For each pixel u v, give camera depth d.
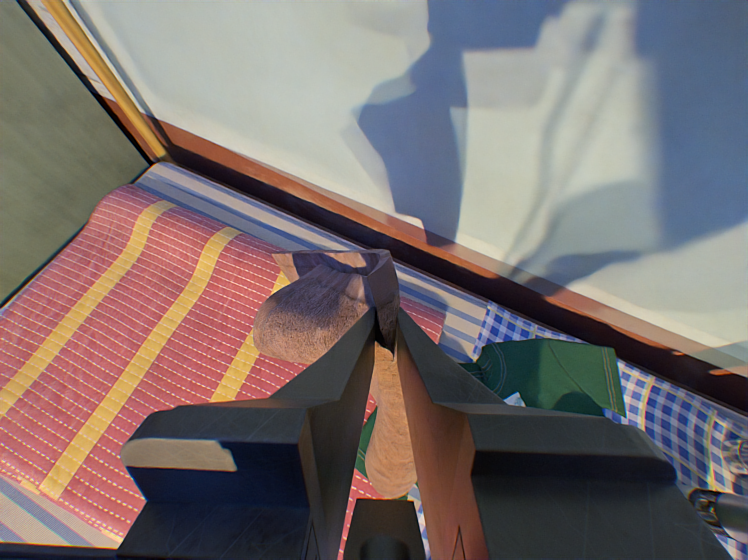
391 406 0.170
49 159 0.683
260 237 0.619
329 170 0.578
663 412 0.498
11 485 0.439
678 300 0.460
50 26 0.601
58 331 0.525
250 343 0.524
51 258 0.767
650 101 0.285
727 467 0.468
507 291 0.641
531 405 0.495
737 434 0.487
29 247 0.717
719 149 0.291
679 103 0.277
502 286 0.634
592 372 0.518
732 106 0.264
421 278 0.591
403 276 0.590
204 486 0.052
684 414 0.498
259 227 0.628
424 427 0.079
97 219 0.607
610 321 0.571
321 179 0.613
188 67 0.522
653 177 0.337
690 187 0.329
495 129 0.372
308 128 0.513
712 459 0.472
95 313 0.540
